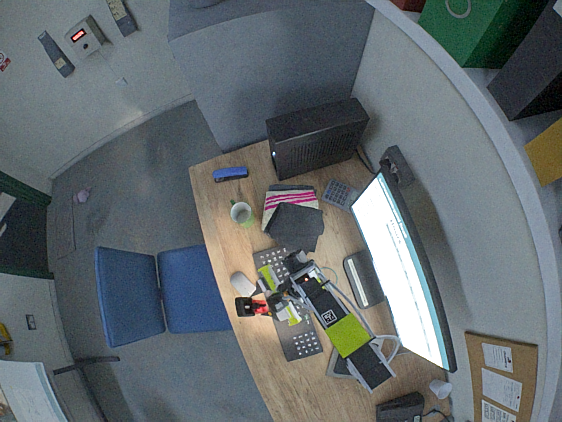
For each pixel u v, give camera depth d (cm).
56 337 123.9
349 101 70.0
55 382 57.2
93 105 142.2
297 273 56.1
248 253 87.6
